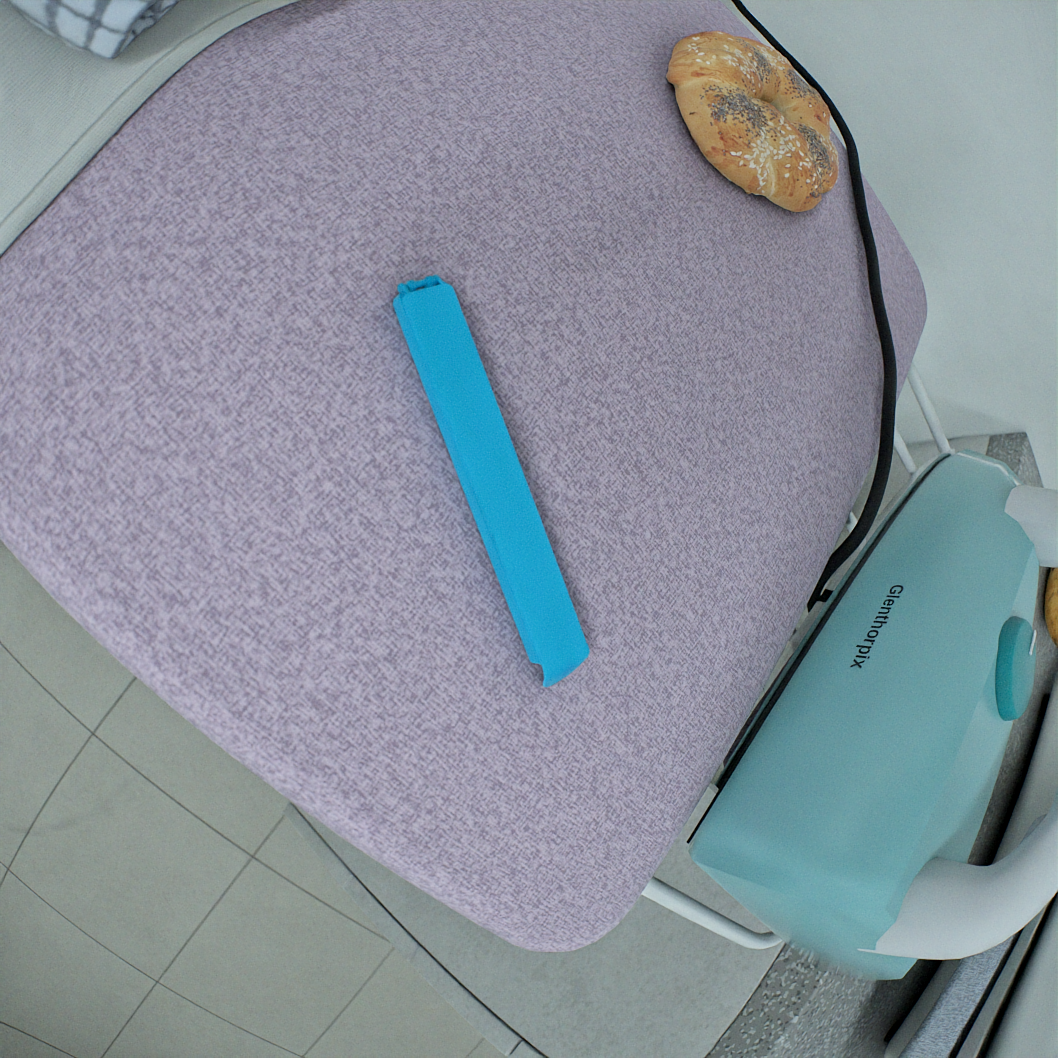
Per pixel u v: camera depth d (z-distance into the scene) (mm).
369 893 629
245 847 952
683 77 213
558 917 190
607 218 208
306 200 158
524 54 194
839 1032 319
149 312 139
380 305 168
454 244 180
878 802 195
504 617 184
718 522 227
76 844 812
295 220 157
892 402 265
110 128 127
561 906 190
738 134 219
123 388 136
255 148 151
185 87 138
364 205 166
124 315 136
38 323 124
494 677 182
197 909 901
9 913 714
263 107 151
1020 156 287
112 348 134
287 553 155
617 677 203
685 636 218
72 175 123
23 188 115
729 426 232
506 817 182
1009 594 240
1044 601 478
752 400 239
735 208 242
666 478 215
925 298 327
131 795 869
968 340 451
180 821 904
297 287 157
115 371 135
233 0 139
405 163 172
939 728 206
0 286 117
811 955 234
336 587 161
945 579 251
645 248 216
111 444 135
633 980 382
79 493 131
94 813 835
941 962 376
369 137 167
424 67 175
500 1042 402
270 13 148
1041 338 395
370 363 167
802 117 237
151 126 135
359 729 162
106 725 859
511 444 178
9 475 122
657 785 210
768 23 344
